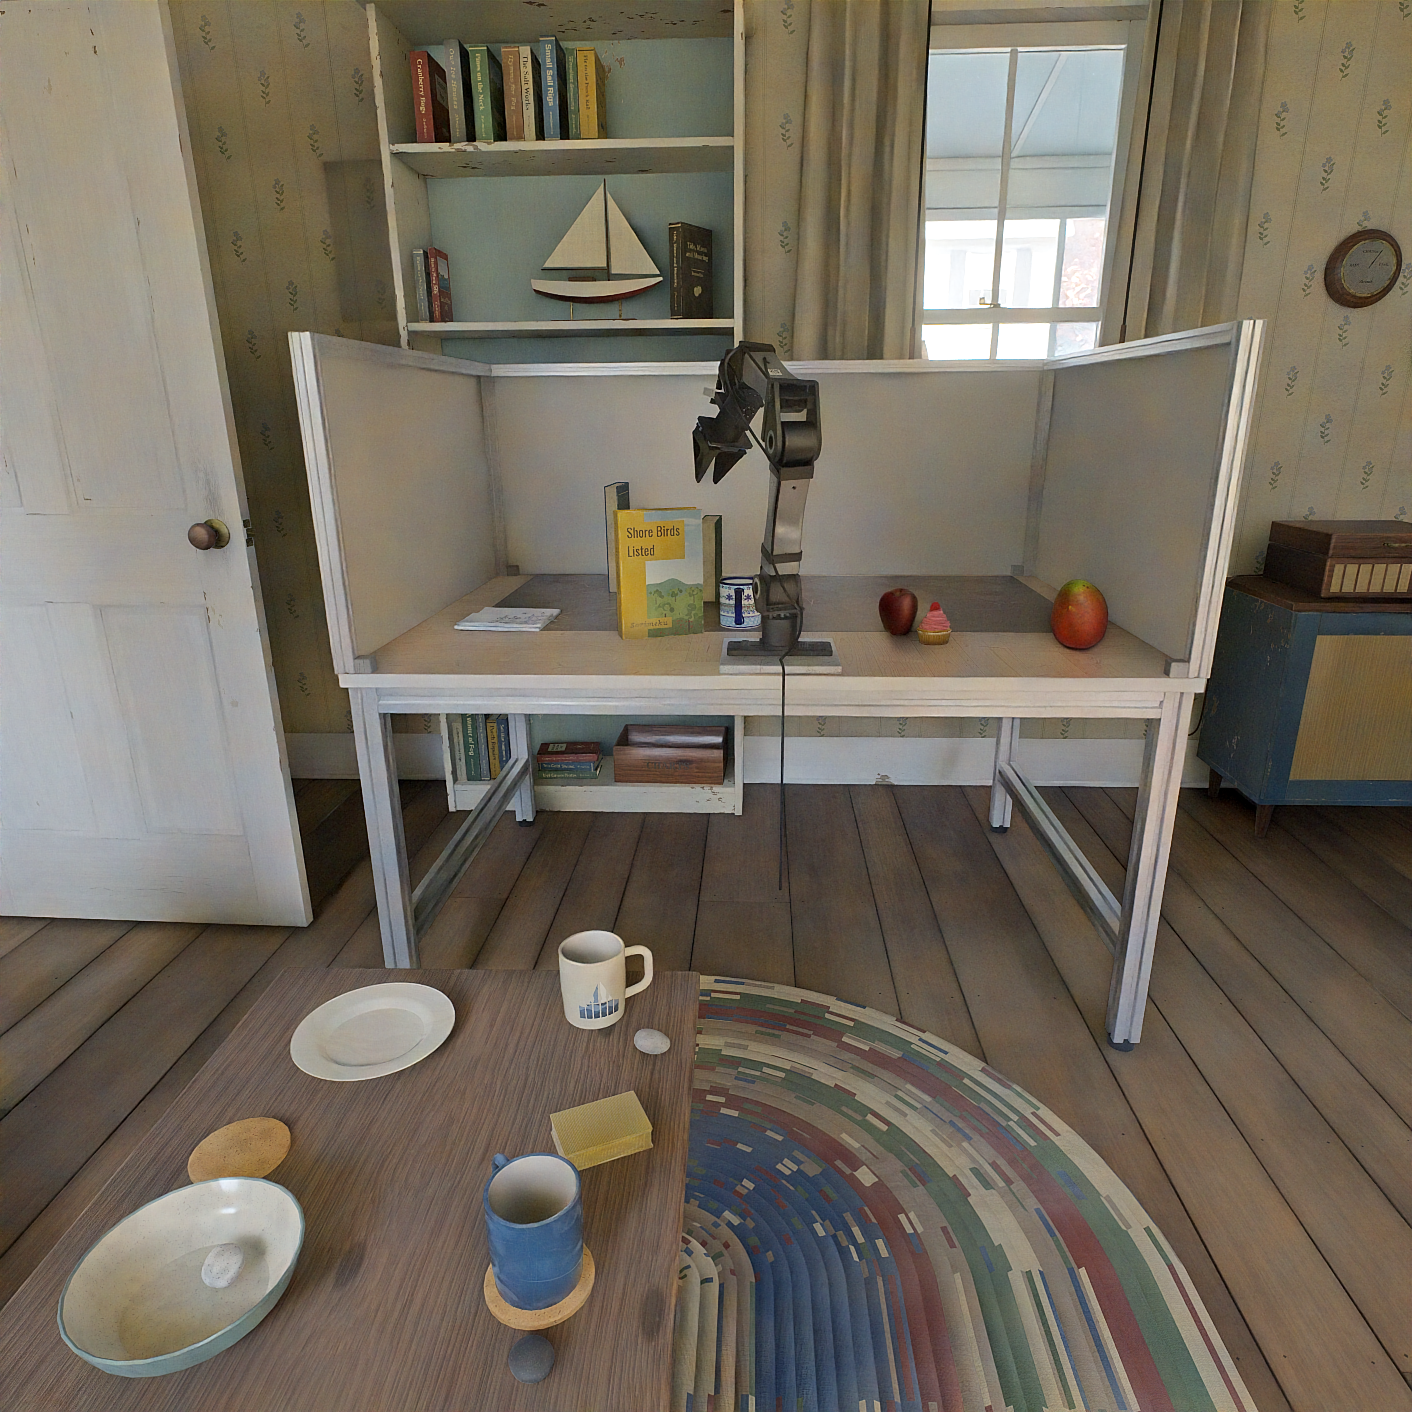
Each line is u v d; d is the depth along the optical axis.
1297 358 2.698
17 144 1.784
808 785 3.136
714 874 2.536
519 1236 0.760
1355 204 2.572
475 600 2.292
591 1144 0.950
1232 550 2.872
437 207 2.671
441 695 1.662
